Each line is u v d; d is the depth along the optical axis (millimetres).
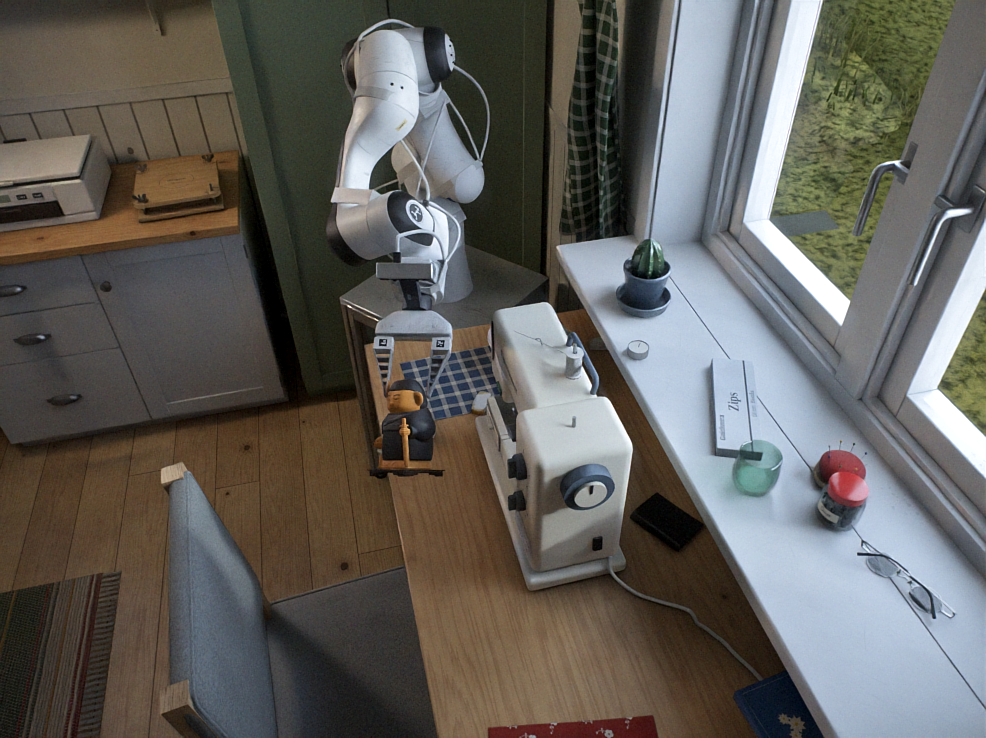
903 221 1079
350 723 1375
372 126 1354
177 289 2271
